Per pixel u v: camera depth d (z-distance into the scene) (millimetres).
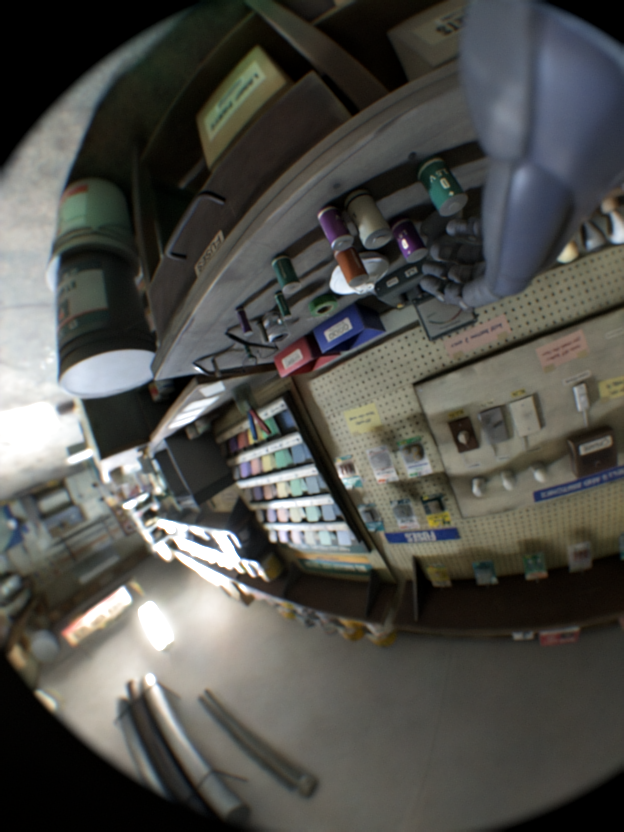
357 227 202
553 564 679
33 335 539
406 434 770
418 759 427
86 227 298
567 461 568
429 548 877
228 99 234
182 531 1838
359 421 826
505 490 670
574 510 605
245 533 1221
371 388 772
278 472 1025
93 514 3190
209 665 1140
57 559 2111
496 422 623
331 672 1025
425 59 135
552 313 502
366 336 698
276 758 444
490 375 601
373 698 802
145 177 323
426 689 779
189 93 207
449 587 848
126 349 402
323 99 128
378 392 766
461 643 978
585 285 442
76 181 250
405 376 716
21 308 392
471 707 606
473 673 777
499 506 692
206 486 1096
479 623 628
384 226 193
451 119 118
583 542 612
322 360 782
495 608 657
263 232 193
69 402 1218
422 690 780
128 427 812
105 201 337
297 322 489
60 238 258
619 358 440
